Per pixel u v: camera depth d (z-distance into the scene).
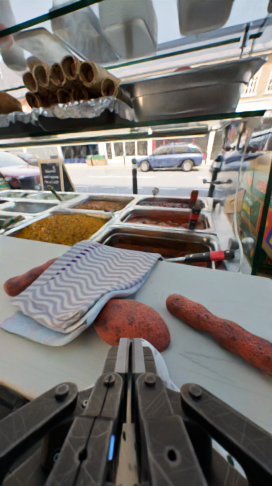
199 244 0.421
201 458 0.053
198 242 0.422
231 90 0.280
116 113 0.353
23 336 0.164
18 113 0.396
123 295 0.181
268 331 0.165
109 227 0.478
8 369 0.145
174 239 0.438
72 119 0.369
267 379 0.131
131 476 0.098
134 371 0.075
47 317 0.175
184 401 0.059
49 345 0.162
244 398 0.122
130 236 0.480
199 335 0.165
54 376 0.139
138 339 0.106
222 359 0.145
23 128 0.422
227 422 0.051
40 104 0.380
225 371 0.137
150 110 0.330
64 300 0.200
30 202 0.793
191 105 0.307
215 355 0.148
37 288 0.219
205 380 0.133
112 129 0.365
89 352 0.155
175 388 0.123
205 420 0.052
